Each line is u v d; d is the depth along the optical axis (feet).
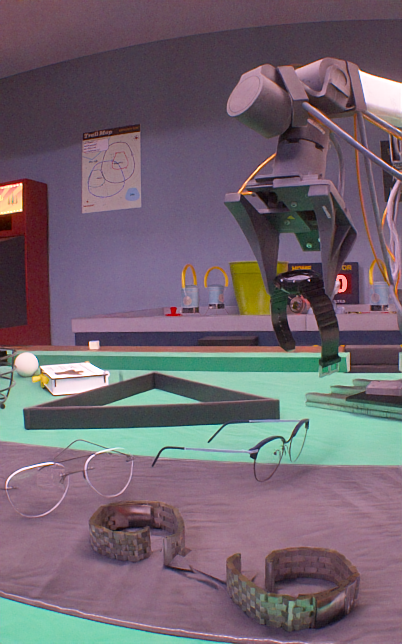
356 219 10.446
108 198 11.825
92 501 1.538
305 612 0.864
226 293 11.303
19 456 1.968
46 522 1.373
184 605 0.975
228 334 7.486
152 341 7.798
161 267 11.638
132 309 11.903
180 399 3.040
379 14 9.595
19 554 1.172
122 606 0.968
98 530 1.189
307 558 1.057
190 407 2.431
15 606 0.943
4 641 0.661
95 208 11.931
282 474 1.745
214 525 1.366
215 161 11.114
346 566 0.974
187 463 1.898
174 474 1.783
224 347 4.404
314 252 10.738
